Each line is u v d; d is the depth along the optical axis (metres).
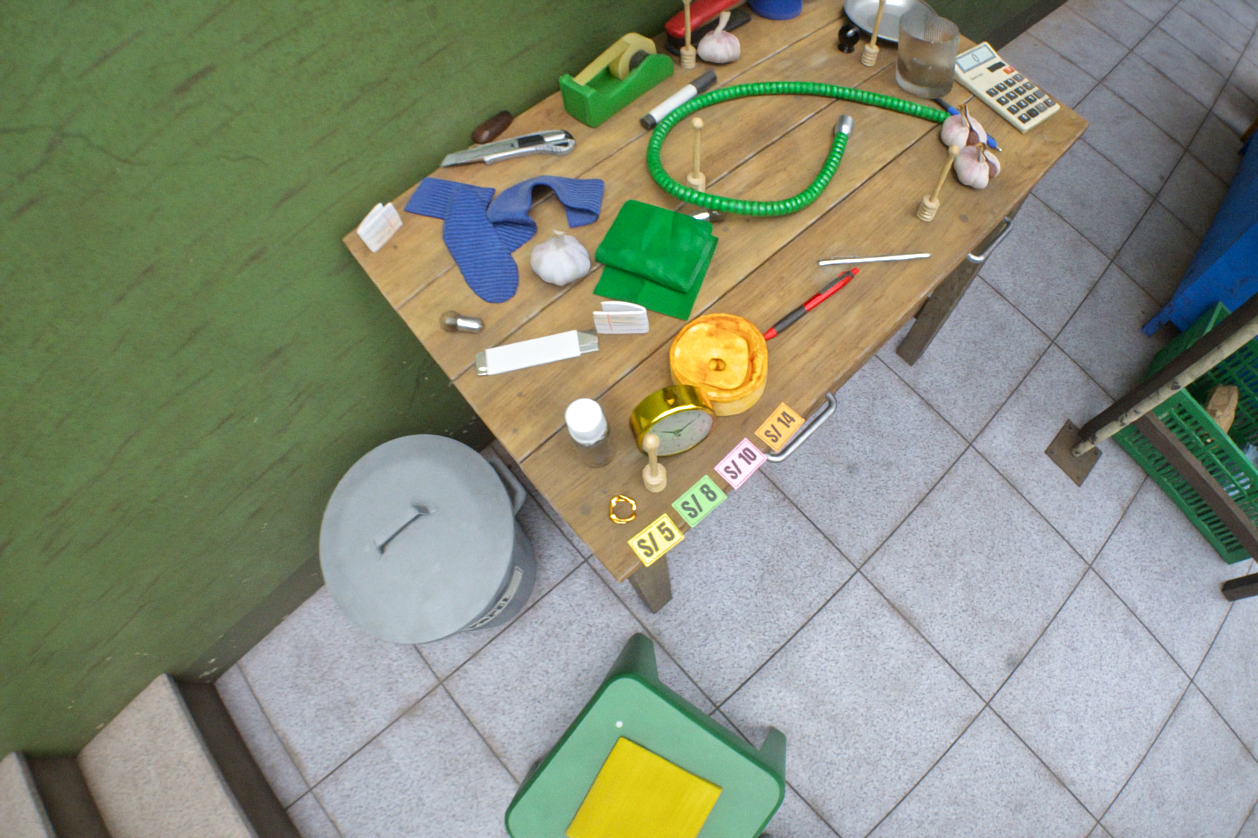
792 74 0.771
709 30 0.805
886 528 1.269
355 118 0.616
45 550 0.642
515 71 0.722
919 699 1.132
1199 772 0.985
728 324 0.599
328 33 0.520
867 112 0.738
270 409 0.830
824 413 0.669
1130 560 1.190
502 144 0.733
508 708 1.179
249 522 0.959
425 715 1.179
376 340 0.901
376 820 1.096
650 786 0.717
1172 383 0.938
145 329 0.589
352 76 0.575
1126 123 1.701
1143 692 1.077
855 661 1.172
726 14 0.733
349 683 1.208
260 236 0.632
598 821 0.697
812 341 0.617
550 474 0.582
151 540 0.801
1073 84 1.775
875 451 1.334
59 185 0.414
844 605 1.216
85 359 0.547
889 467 1.318
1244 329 0.747
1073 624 1.154
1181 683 1.070
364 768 1.138
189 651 1.062
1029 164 0.697
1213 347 0.863
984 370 1.389
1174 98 1.759
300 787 1.122
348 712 1.184
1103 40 1.885
